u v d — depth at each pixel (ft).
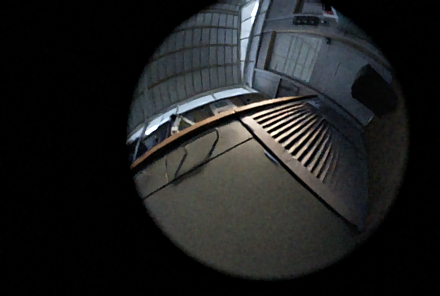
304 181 0.746
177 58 2.561
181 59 2.903
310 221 0.470
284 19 2.028
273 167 0.800
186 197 0.393
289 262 0.184
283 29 2.476
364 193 0.632
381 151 0.936
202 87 5.795
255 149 0.897
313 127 1.451
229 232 0.336
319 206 0.571
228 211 0.454
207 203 0.441
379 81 0.763
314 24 1.416
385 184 0.427
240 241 0.303
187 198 0.392
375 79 0.837
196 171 0.579
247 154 0.838
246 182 0.654
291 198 0.619
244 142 0.952
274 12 1.835
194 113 3.398
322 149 1.096
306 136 1.212
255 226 0.417
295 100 2.126
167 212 0.201
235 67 7.018
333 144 1.276
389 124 0.818
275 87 5.281
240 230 0.370
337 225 0.397
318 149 1.116
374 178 0.809
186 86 4.552
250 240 0.325
